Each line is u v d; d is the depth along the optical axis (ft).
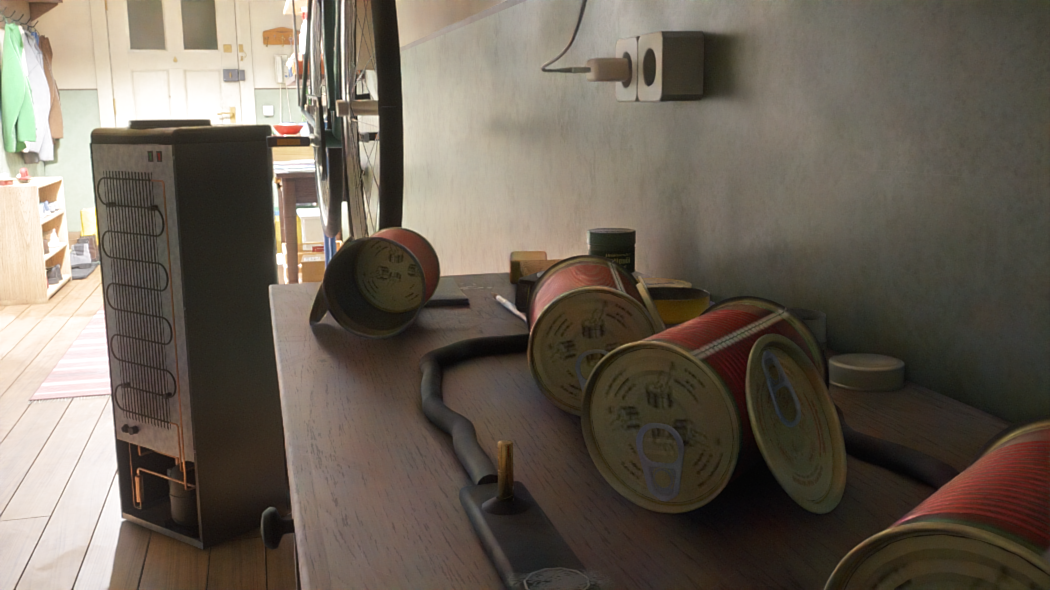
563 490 1.773
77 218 25.785
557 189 5.403
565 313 2.162
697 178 3.694
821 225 2.904
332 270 2.992
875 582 0.978
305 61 8.817
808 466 1.692
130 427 8.443
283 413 2.283
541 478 1.832
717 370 1.600
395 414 2.231
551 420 2.174
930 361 2.466
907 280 2.535
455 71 7.860
